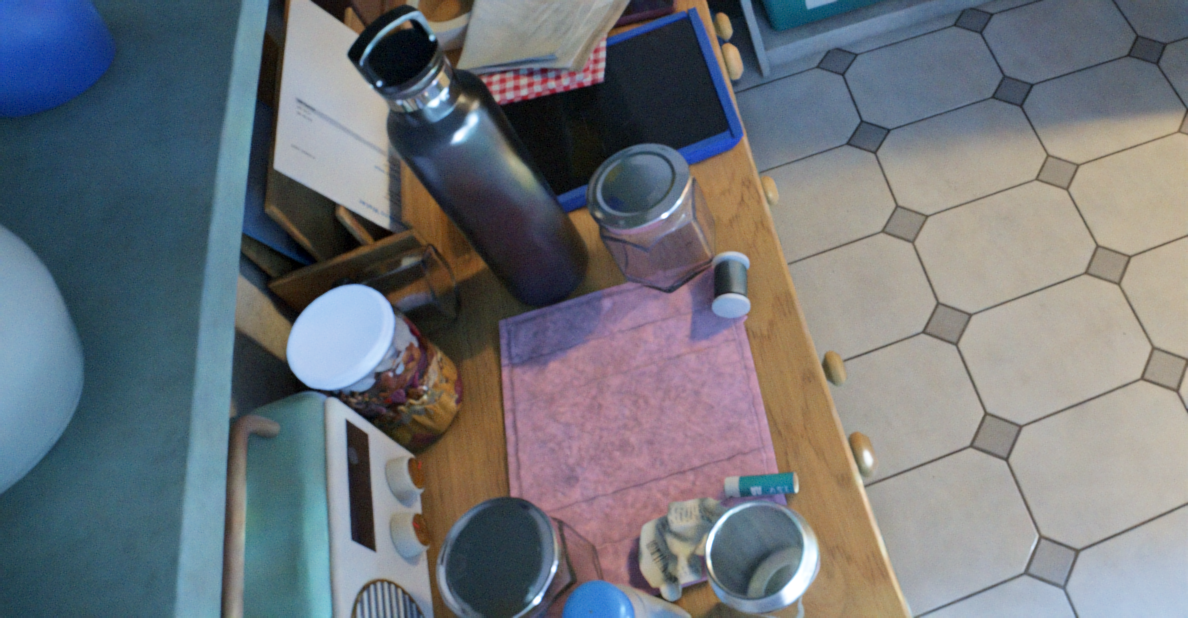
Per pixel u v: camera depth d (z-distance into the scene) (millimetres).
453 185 585
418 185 740
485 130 580
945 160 1922
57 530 295
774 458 662
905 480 1561
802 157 1924
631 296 730
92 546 293
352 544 510
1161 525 1527
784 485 637
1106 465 1582
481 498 638
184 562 292
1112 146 1948
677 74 844
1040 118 1985
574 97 829
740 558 584
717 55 874
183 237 365
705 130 809
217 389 339
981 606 1451
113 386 326
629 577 611
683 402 683
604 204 674
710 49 859
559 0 887
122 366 331
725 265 718
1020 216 1851
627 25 896
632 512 636
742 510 547
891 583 618
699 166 803
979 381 1662
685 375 694
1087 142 1952
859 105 1998
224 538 450
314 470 514
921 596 1458
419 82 530
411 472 588
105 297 348
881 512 1531
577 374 692
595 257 751
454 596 516
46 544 293
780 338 716
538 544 536
